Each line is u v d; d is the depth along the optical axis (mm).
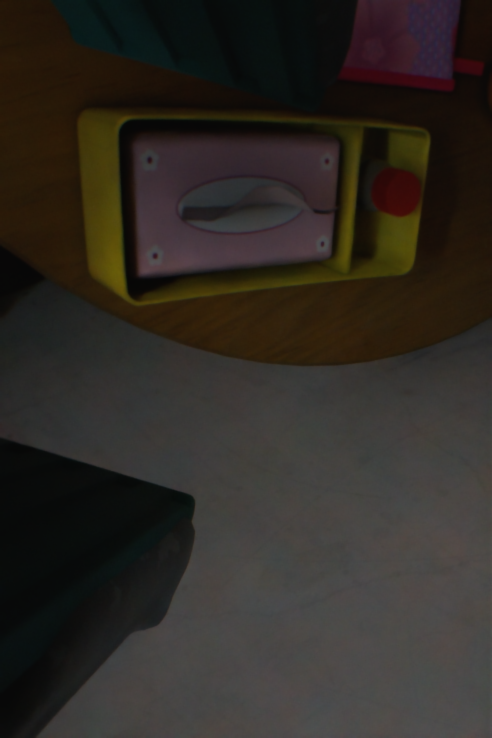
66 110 413
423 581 571
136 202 427
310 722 488
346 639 535
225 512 637
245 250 501
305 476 666
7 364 860
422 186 561
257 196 448
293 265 575
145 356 843
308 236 529
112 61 413
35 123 405
